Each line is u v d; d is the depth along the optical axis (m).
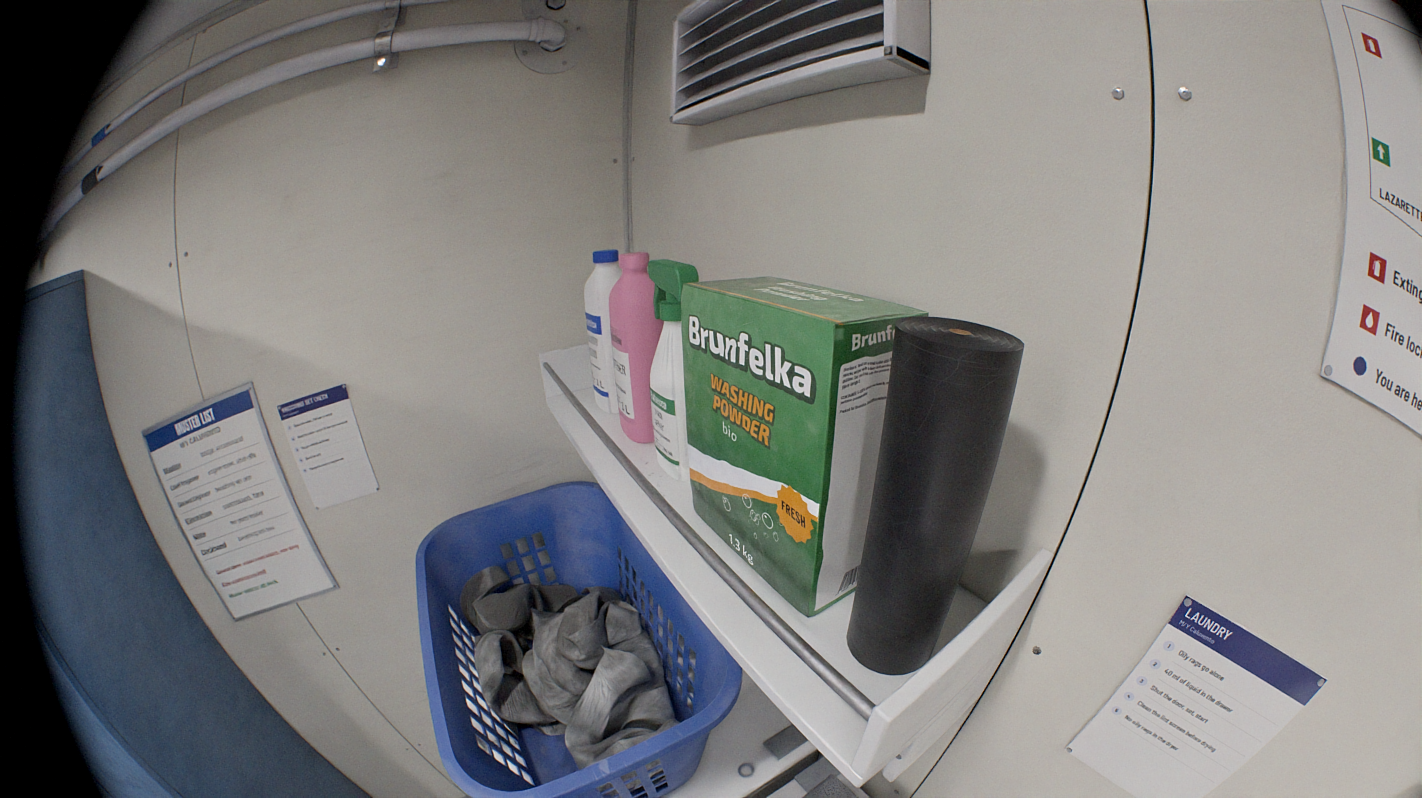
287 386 0.489
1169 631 0.234
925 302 0.360
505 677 0.654
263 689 0.511
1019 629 0.359
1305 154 0.096
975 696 0.374
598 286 0.628
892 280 0.380
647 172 0.693
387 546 0.698
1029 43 0.210
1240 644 0.184
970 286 0.322
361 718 0.716
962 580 0.399
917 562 0.261
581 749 0.553
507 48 0.511
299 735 0.579
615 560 0.854
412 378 0.648
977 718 0.412
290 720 0.567
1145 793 0.242
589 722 0.584
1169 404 0.221
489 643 0.619
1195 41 0.120
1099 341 0.253
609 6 0.569
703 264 0.622
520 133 0.602
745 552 0.419
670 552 0.435
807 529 0.328
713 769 0.619
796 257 0.469
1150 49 0.150
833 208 0.408
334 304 0.511
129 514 0.218
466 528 0.745
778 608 0.375
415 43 0.378
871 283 0.400
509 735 0.565
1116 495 0.264
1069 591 0.307
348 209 0.469
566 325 0.801
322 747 0.637
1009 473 0.336
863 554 0.303
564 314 0.791
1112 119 0.192
